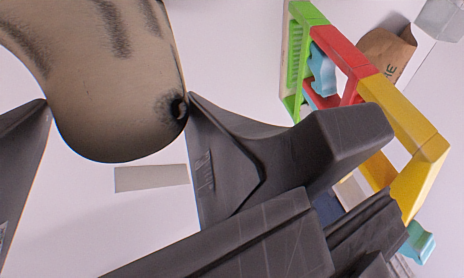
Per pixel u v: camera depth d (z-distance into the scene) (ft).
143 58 0.280
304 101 0.713
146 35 0.312
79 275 0.762
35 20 0.263
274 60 0.727
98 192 0.612
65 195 0.558
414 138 0.363
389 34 0.933
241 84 0.700
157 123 0.249
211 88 0.639
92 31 0.273
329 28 0.550
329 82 0.579
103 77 0.240
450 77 1.567
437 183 1.671
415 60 1.580
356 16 0.857
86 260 0.740
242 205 0.198
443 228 1.655
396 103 0.416
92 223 0.663
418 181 0.370
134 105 0.236
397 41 0.896
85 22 0.278
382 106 0.398
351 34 0.907
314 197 0.211
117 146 0.229
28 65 0.251
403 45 0.879
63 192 0.550
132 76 0.254
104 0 0.317
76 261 0.715
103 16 0.296
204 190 0.261
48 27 0.262
